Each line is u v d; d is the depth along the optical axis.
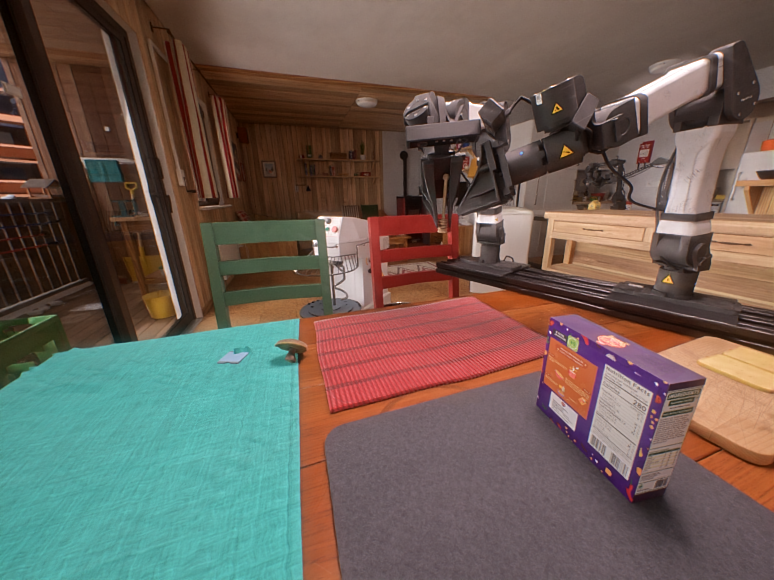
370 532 0.234
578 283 0.761
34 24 1.178
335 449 0.312
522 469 0.286
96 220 1.410
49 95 1.221
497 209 0.843
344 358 0.488
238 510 0.254
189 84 2.287
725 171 5.166
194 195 2.632
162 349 0.529
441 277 1.254
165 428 0.346
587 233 1.968
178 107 2.320
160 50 2.244
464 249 4.954
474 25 2.425
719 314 0.539
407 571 0.210
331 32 2.498
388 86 3.709
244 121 5.345
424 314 0.665
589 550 0.220
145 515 0.251
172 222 2.234
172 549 0.227
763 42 2.771
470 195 0.500
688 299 0.587
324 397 0.398
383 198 6.689
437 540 0.228
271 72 3.268
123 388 0.421
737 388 0.381
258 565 0.216
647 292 0.634
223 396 0.401
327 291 1.071
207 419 0.360
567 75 3.477
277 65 3.105
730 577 0.204
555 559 0.215
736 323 0.501
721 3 2.188
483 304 0.719
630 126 0.422
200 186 2.506
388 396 0.393
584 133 0.426
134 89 1.909
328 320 0.639
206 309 2.586
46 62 1.217
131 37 1.892
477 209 0.496
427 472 0.284
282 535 0.235
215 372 0.457
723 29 2.539
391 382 0.423
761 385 0.377
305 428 0.345
